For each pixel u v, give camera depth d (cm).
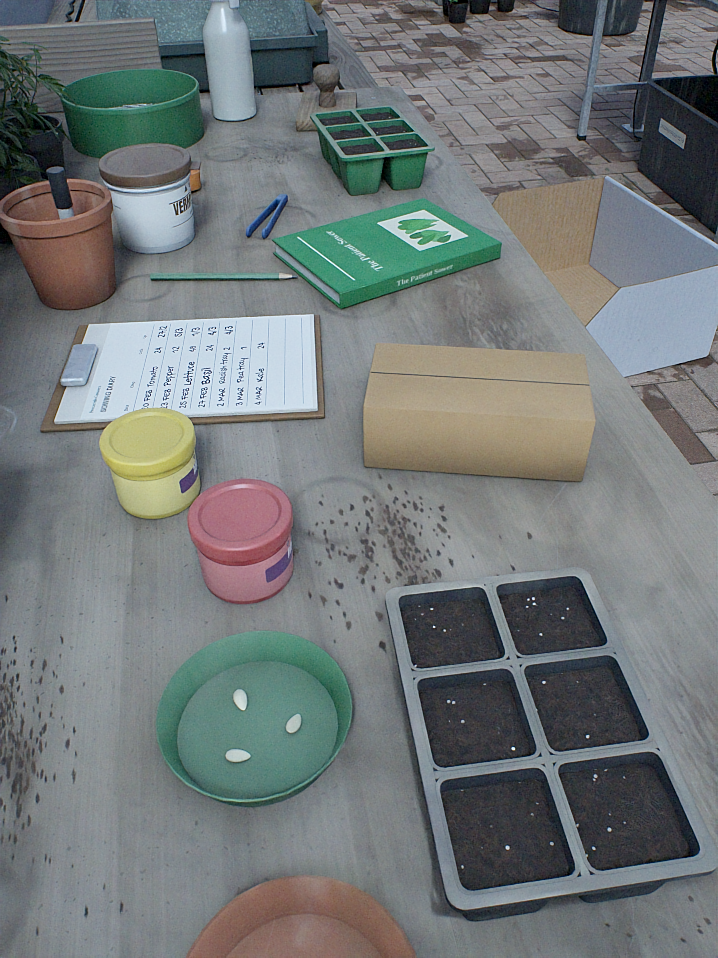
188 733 46.8
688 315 215.8
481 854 36.7
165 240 92.5
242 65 123.3
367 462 64.1
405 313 82.8
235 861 41.6
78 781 44.9
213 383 72.4
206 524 52.3
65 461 65.7
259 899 38.4
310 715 47.6
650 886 38.6
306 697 48.5
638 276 248.4
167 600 54.6
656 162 320.0
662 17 342.7
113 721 47.7
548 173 334.0
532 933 38.8
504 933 38.9
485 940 38.6
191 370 74.0
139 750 46.3
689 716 47.6
